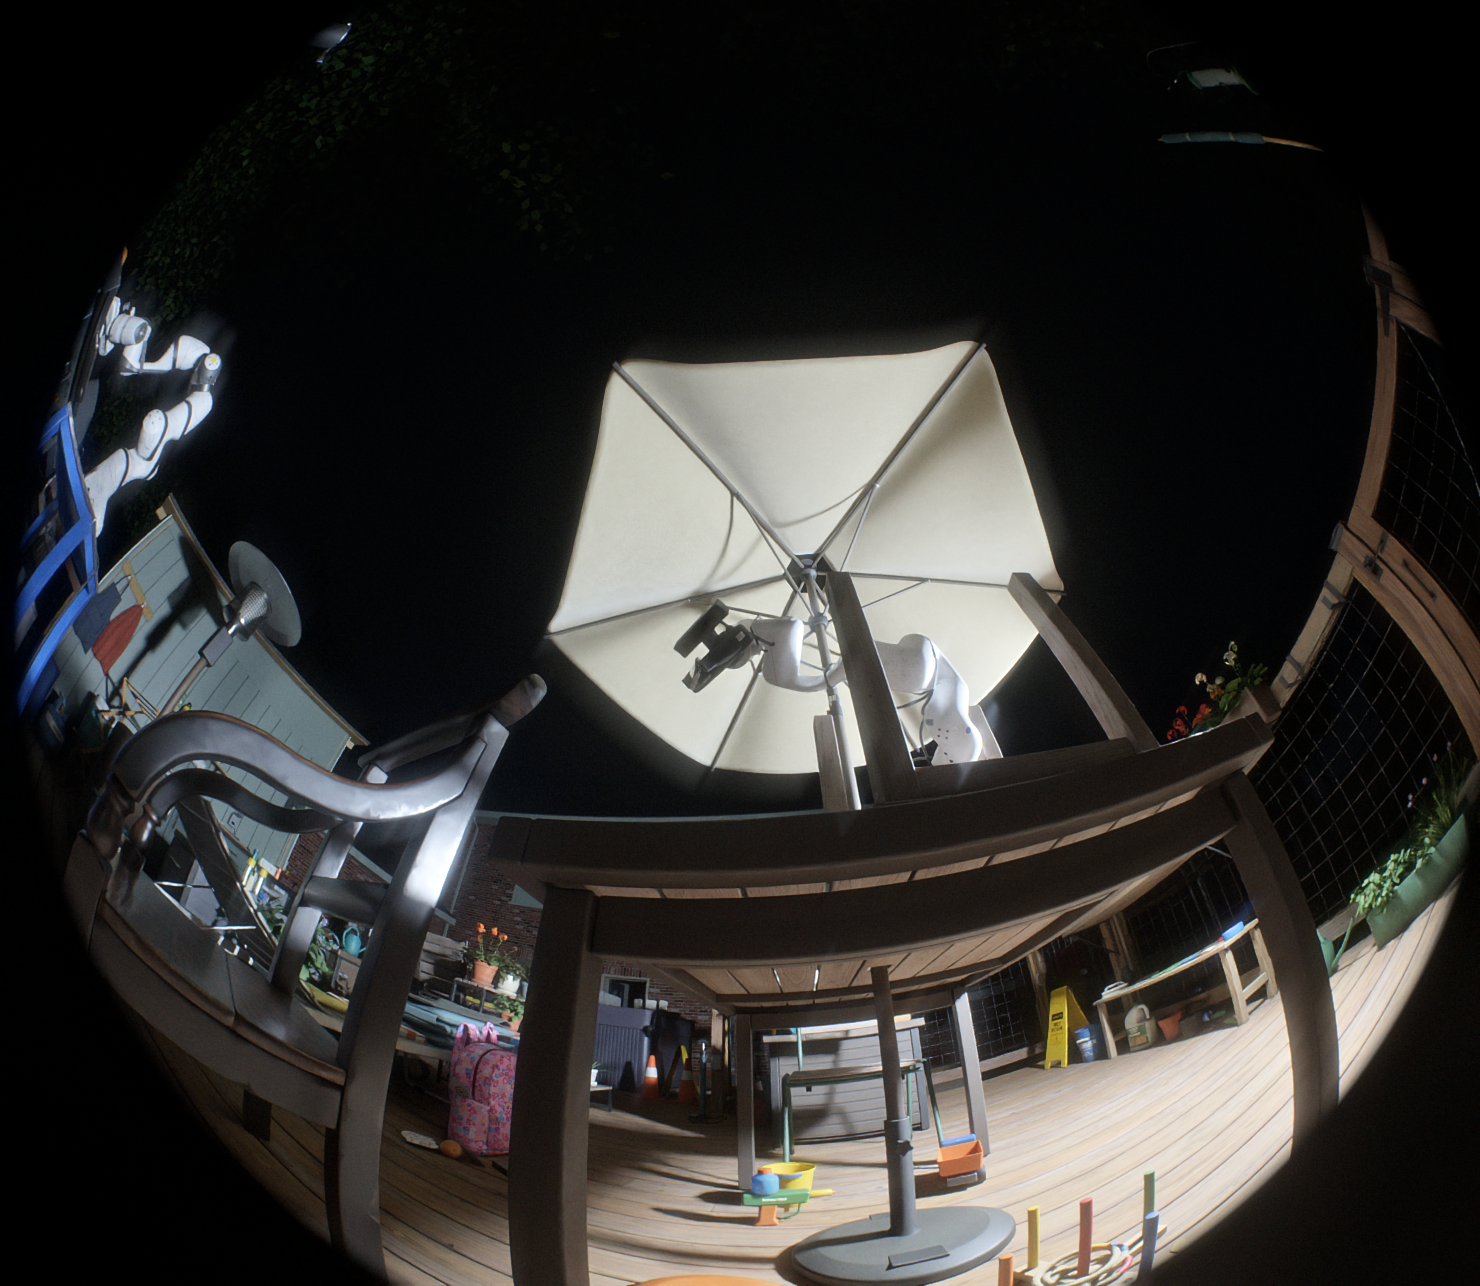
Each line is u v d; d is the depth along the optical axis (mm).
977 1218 255
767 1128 1582
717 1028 2646
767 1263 242
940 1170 523
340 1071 169
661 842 344
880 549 1875
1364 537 459
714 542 1779
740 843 339
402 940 357
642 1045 3192
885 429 1432
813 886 420
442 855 476
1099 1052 1322
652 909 349
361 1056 208
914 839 325
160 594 1359
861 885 427
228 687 2188
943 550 1764
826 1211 482
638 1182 657
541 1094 199
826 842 333
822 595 2125
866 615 2112
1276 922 183
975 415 1331
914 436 1483
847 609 646
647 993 7345
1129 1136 338
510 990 2015
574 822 361
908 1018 1676
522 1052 226
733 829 350
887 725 474
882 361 1167
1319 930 430
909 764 432
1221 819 301
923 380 1273
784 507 1738
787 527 1849
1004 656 1926
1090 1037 1427
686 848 339
